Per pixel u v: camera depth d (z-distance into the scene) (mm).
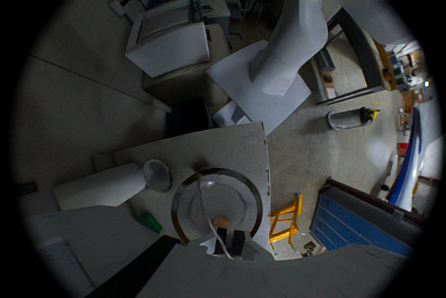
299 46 103
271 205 1272
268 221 282
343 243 541
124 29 209
